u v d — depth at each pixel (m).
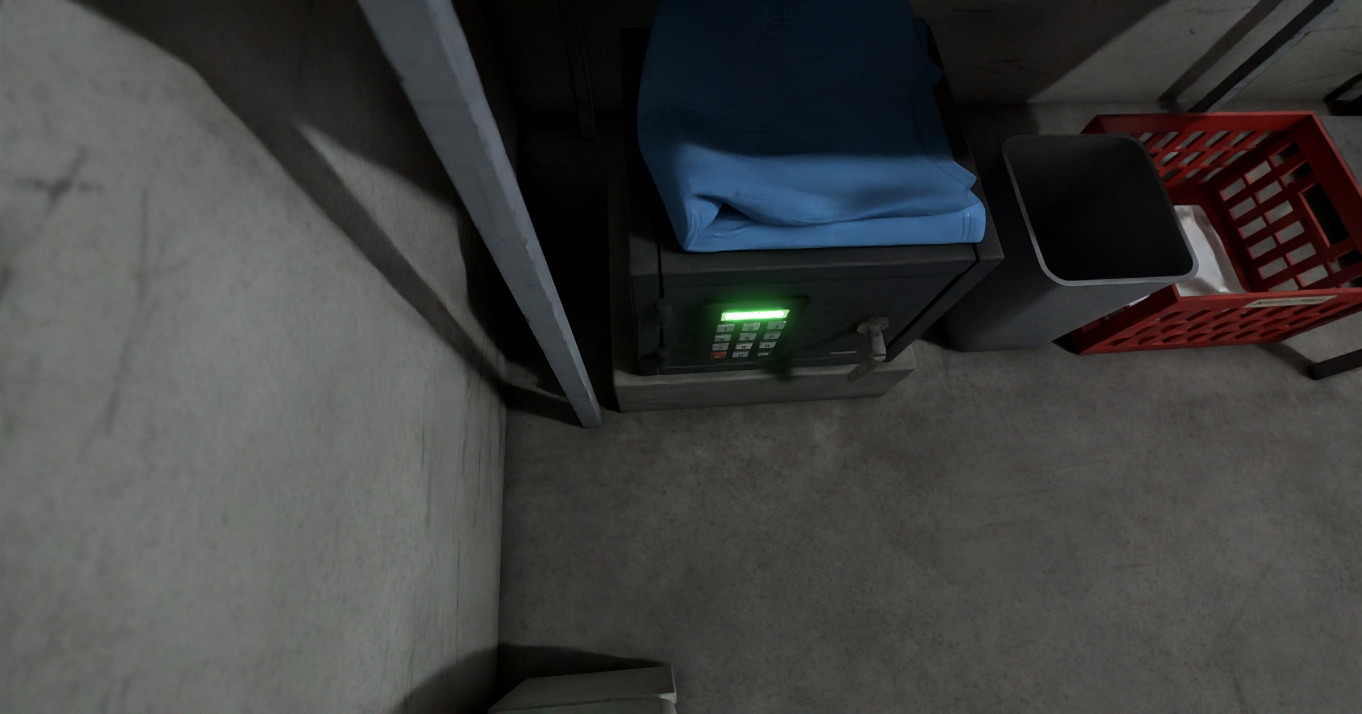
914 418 0.965
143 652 0.254
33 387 0.214
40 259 0.219
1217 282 1.065
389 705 0.481
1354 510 0.944
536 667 0.799
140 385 0.261
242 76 0.342
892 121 0.602
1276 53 1.069
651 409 0.932
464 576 0.688
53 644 0.215
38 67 0.222
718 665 0.812
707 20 0.557
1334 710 0.829
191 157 0.299
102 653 0.234
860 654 0.827
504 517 0.871
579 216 1.079
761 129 0.577
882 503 0.909
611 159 1.132
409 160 0.591
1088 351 1.010
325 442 0.410
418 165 0.614
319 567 0.394
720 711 0.791
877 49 0.615
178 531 0.278
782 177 0.548
